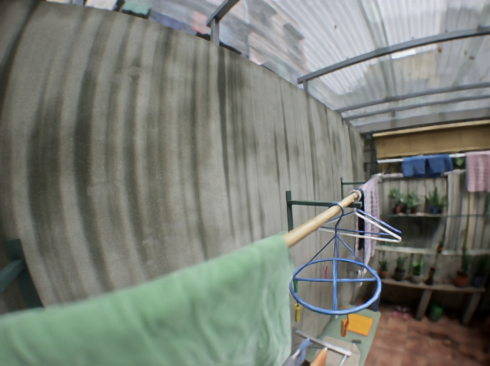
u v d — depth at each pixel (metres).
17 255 0.122
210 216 0.519
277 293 0.237
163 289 0.131
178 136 0.455
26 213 0.158
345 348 0.913
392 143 1.918
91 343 0.061
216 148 0.550
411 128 1.821
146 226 0.374
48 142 0.204
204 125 0.519
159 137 0.413
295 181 0.885
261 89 0.730
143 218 0.370
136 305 0.106
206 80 0.524
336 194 1.340
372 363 1.038
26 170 0.164
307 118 1.035
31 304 0.115
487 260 0.929
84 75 0.252
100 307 0.085
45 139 0.198
